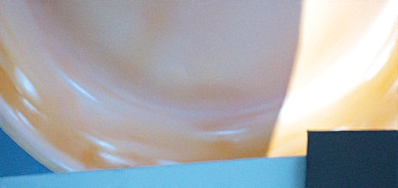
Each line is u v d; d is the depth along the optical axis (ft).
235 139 0.836
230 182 0.207
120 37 0.771
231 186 0.205
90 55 0.789
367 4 0.754
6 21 0.750
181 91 0.812
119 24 0.762
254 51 0.779
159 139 0.833
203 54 0.781
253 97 0.818
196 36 0.768
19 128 0.759
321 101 0.812
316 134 0.219
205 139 0.837
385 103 0.774
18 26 0.759
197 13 0.752
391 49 0.768
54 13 0.762
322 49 0.783
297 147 0.820
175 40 0.771
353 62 0.789
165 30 0.764
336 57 0.789
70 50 0.786
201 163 0.216
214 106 0.825
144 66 0.792
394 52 0.767
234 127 0.834
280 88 0.811
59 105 0.796
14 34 0.759
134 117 0.826
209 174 0.211
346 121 0.800
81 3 0.751
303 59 0.789
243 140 0.835
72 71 0.797
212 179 0.209
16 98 0.761
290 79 0.804
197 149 0.837
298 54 0.784
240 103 0.823
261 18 0.756
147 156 0.828
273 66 0.792
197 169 0.214
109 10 0.753
